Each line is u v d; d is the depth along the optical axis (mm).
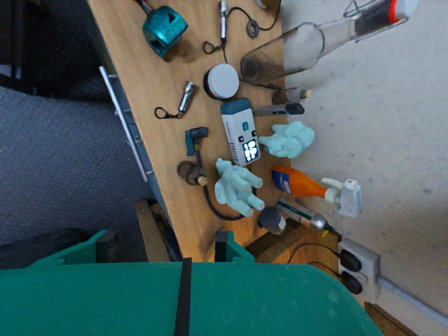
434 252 427
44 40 866
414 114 374
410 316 522
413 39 348
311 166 607
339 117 484
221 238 136
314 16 463
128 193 1136
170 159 383
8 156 870
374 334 67
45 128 907
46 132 911
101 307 75
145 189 1184
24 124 875
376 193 473
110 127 1031
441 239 410
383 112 409
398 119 393
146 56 330
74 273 91
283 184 509
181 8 347
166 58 347
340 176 535
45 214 964
